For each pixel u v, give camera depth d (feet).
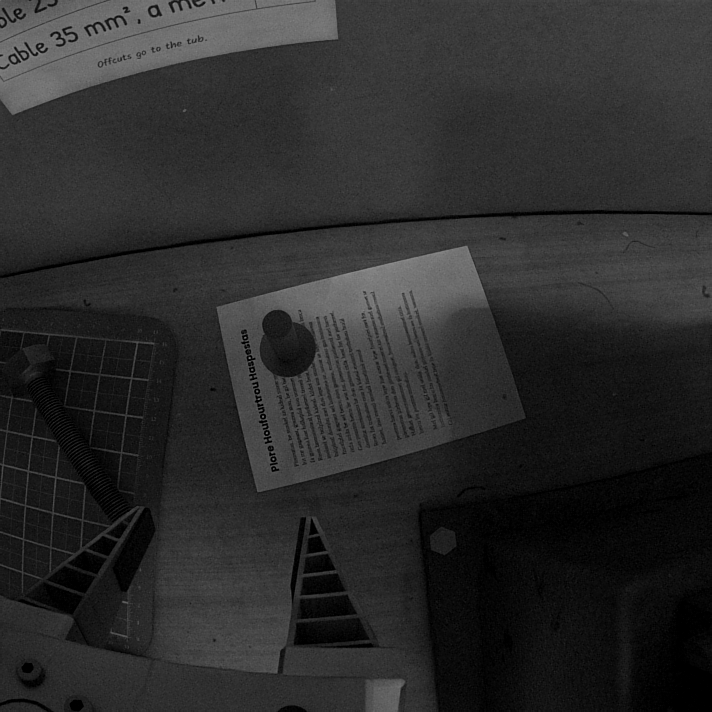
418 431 1.093
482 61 0.769
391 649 0.345
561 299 1.176
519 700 0.683
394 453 1.081
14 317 1.147
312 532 0.545
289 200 1.157
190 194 1.074
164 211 1.122
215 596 0.999
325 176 1.080
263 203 1.155
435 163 1.068
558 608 0.549
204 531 1.036
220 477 1.067
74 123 0.776
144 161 0.931
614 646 0.401
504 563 0.781
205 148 0.929
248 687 0.270
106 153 0.880
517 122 0.938
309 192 1.135
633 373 1.130
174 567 1.013
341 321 1.155
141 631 0.962
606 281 1.191
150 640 0.957
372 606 0.998
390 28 0.690
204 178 1.025
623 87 0.819
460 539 1.012
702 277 1.201
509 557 0.757
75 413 1.087
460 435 1.091
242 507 1.051
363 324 1.153
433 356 1.136
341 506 1.054
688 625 0.368
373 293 1.172
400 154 1.027
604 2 0.617
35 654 0.265
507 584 0.766
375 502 1.057
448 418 1.101
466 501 1.057
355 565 1.022
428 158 1.048
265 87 0.792
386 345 1.141
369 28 0.687
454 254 1.199
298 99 0.834
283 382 1.119
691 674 0.374
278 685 0.273
